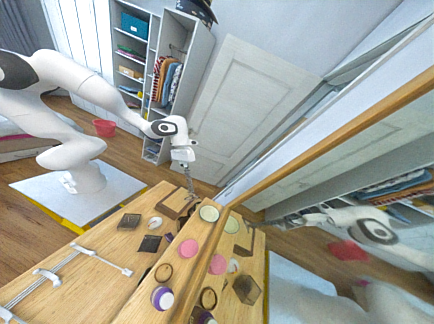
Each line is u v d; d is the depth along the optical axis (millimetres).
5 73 285
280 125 1352
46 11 1746
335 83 971
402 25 490
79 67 351
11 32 1901
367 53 562
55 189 650
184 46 1280
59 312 381
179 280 365
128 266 513
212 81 1177
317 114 514
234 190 773
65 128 454
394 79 287
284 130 1361
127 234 600
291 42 1033
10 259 874
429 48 267
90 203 655
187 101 1513
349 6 850
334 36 941
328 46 978
